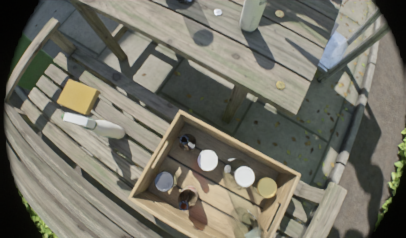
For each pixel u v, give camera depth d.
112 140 0.716
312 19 0.510
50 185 0.411
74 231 0.324
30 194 0.317
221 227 0.629
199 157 0.626
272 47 0.483
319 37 0.494
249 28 0.471
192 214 0.640
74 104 0.724
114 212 0.496
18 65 0.609
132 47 1.327
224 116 1.066
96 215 0.427
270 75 0.463
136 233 0.475
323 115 1.196
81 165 0.690
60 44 0.733
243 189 0.662
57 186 0.424
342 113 1.200
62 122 0.734
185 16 0.517
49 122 0.736
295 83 0.458
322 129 1.173
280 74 0.464
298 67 0.469
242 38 0.490
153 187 0.663
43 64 0.993
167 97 1.230
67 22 1.405
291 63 0.471
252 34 0.493
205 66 0.484
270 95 0.450
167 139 0.580
